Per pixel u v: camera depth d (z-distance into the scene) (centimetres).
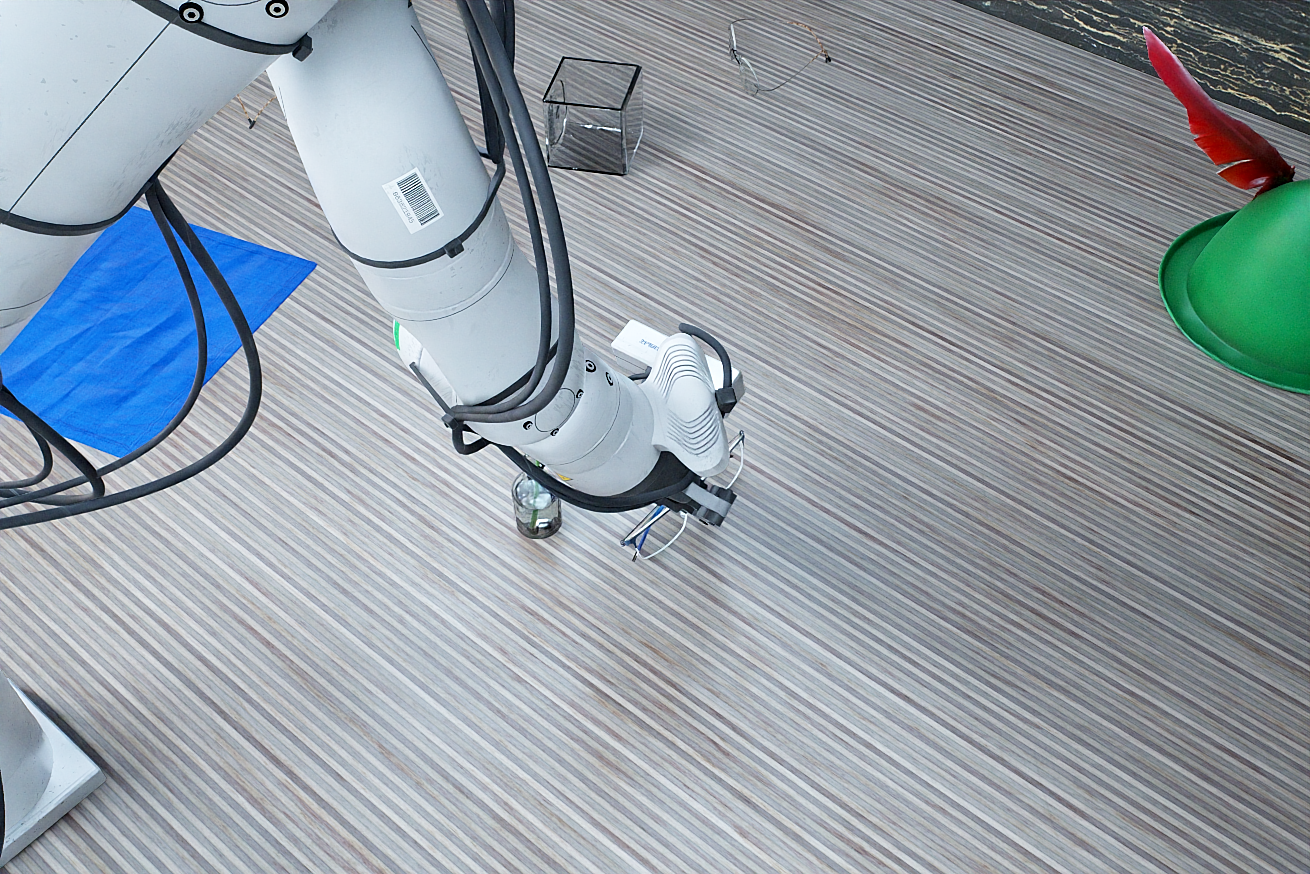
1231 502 98.2
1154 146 128.4
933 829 80.9
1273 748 84.5
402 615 91.8
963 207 122.2
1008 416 104.3
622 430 75.3
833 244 118.7
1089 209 121.9
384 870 79.3
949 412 104.6
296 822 81.4
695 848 80.1
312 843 80.5
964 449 101.9
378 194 50.9
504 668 88.8
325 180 51.2
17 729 77.6
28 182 42.0
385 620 91.5
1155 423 103.7
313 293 114.5
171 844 80.5
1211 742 84.8
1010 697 87.1
